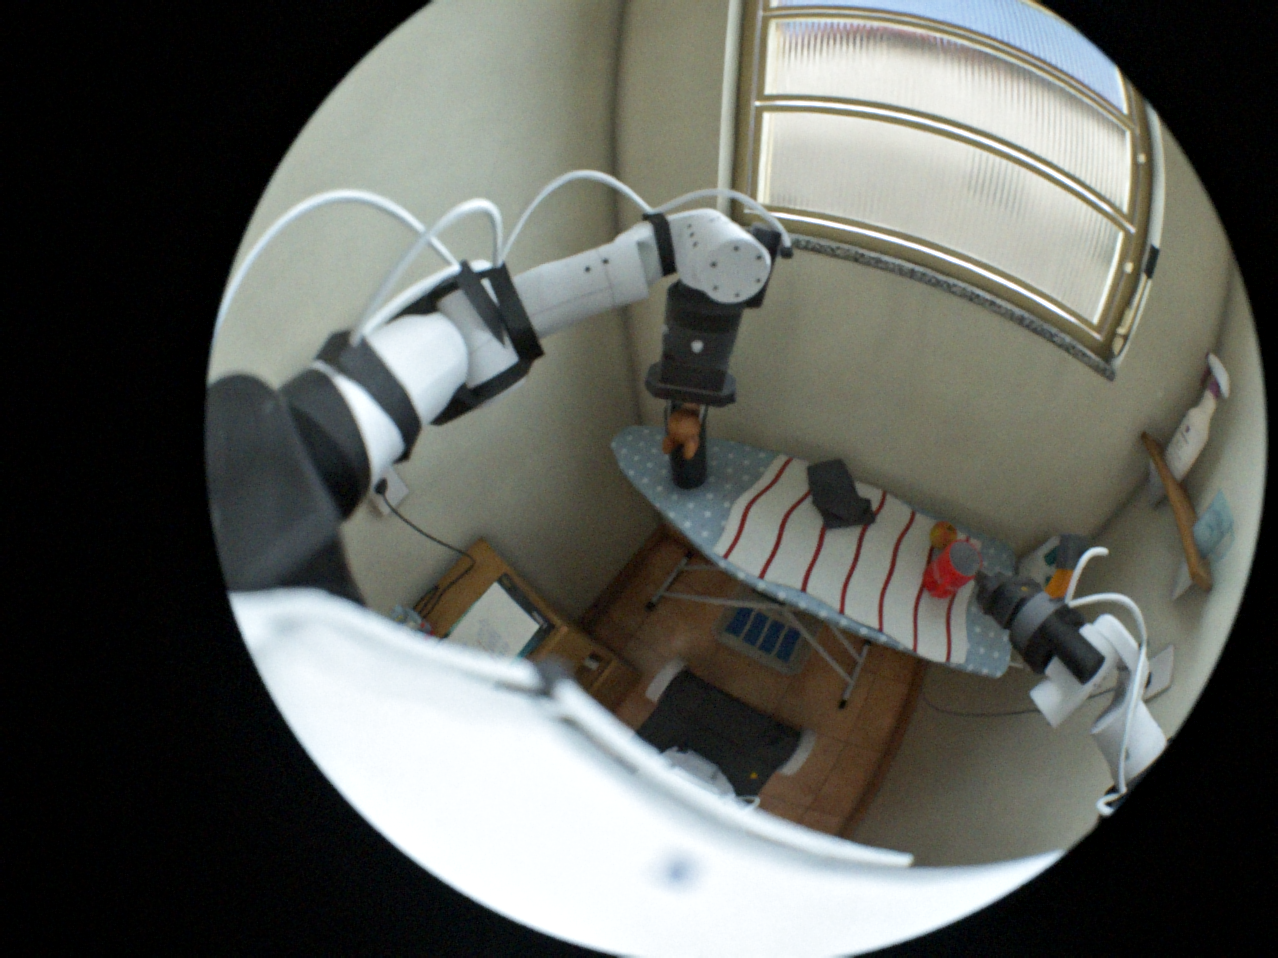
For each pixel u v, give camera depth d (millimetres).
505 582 526
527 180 406
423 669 52
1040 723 291
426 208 269
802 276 547
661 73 363
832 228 510
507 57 178
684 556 1437
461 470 532
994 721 443
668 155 494
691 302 318
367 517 329
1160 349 200
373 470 106
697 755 653
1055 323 374
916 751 648
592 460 924
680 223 302
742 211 566
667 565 1422
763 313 633
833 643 1177
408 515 423
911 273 440
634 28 278
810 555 580
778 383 718
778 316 621
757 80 368
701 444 610
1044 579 454
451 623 438
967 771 377
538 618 487
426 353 160
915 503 711
